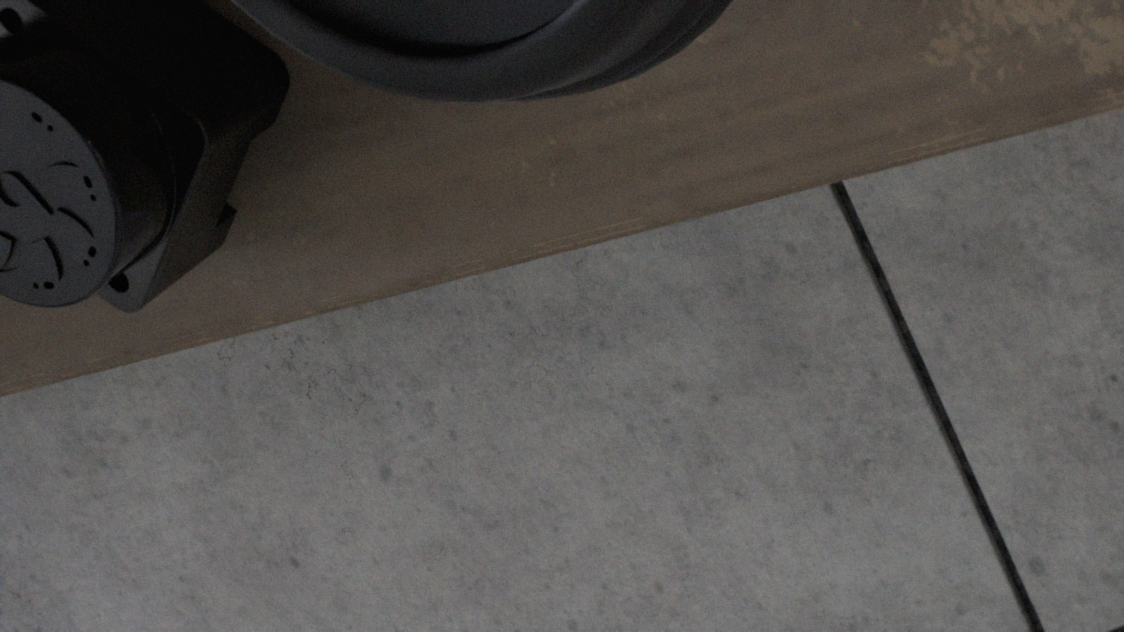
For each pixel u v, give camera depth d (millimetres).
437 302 1613
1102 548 1486
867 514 1543
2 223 439
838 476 1541
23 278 441
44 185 432
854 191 1460
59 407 1785
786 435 1545
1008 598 1526
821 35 401
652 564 1626
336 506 1716
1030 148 1405
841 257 1481
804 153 410
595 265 1553
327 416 1688
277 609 1776
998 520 1507
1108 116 1378
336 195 452
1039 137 1400
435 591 1709
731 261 1512
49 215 434
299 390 1689
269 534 1751
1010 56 389
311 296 463
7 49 433
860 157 406
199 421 1736
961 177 1429
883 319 1485
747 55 407
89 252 433
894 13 394
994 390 1474
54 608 1867
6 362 501
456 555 1689
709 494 1586
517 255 441
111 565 1825
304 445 1706
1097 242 1410
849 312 1493
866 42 398
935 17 391
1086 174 1397
